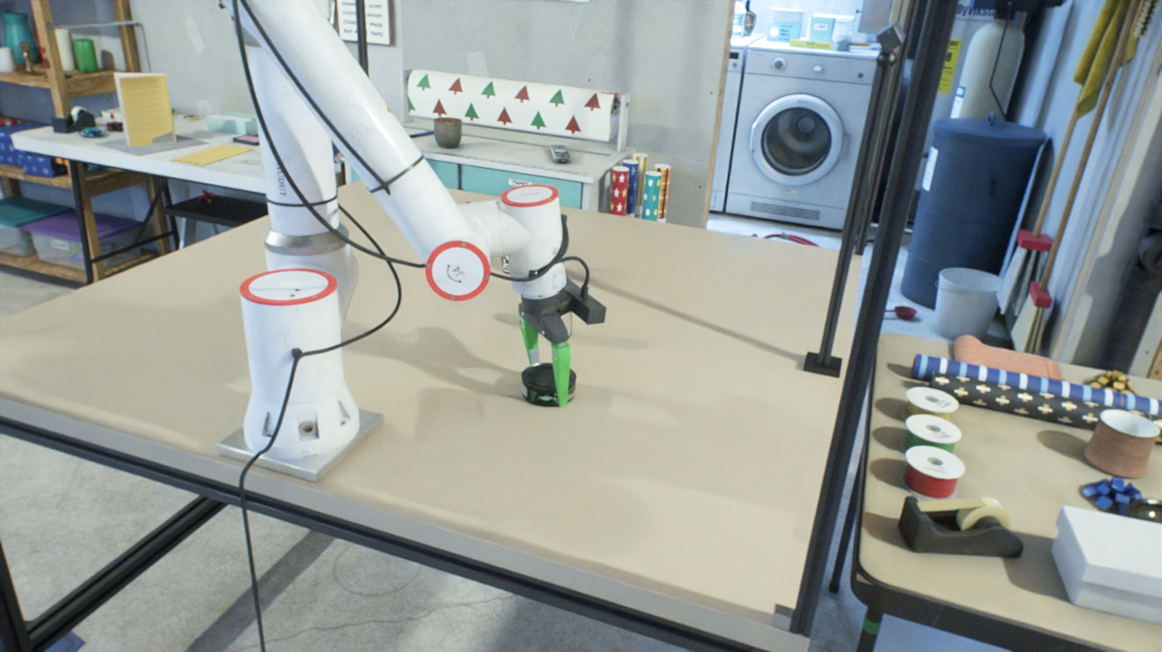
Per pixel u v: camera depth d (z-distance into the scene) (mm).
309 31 881
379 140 933
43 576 1991
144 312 1466
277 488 1048
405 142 955
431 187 973
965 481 1297
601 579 912
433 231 982
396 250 1819
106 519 2187
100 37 3360
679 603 885
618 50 2617
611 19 2589
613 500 1035
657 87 2617
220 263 1696
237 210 3145
